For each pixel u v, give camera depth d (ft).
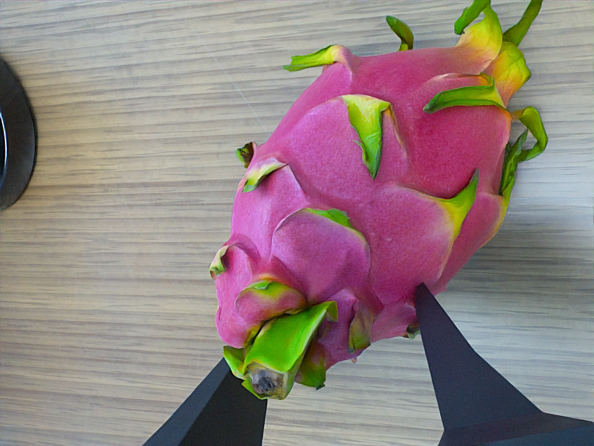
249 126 0.745
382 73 0.512
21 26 0.803
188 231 0.813
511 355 0.724
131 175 0.815
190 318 0.851
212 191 0.785
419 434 0.791
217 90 0.744
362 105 0.470
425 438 0.790
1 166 0.804
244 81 0.730
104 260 0.869
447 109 0.488
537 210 0.669
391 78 0.506
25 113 0.819
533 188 0.664
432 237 0.470
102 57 0.780
